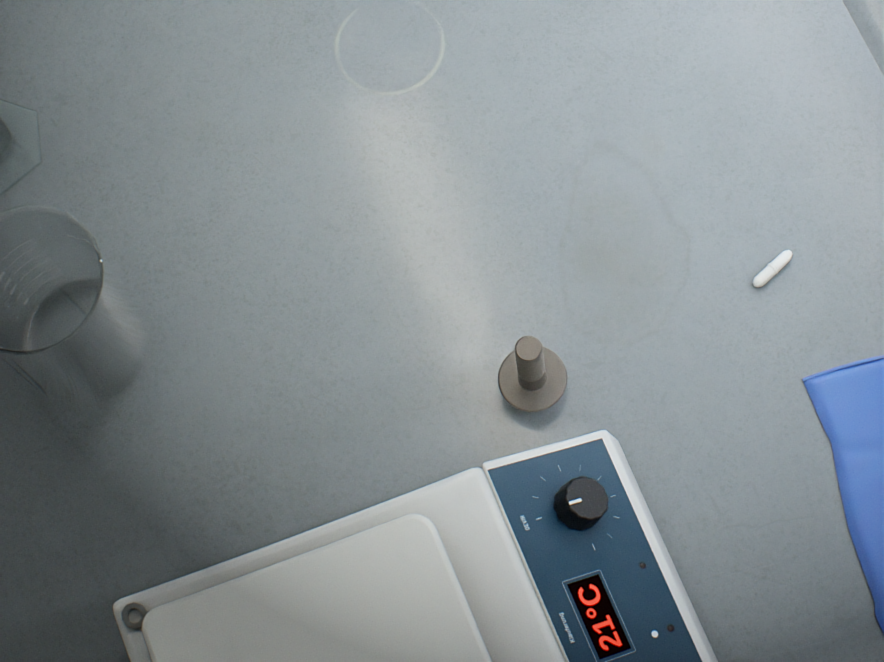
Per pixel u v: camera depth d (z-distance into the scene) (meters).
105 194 0.978
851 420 0.910
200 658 0.758
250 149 0.992
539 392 0.903
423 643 0.763
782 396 0.920
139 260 0.959
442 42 1.024
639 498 0.867
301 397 0.921
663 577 0.837
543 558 0.817
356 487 0.898
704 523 0.888
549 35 1.025
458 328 0.940
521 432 0.912
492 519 0.821
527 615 0.798
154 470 0.901
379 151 0.991
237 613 0.769
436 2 1.036
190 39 1.026
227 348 0.935
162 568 0.875
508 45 1.022
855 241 0.963
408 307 0.946
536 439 0.910
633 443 0.909
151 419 0.915
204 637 0.763
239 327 0.940
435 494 0.827
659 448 0.908
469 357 0.932
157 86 1.011
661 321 0.942
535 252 0.961
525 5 1.035
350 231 0.967
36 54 1.021
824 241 0.963
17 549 0.878
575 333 0.939
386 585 0.777
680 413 0.917
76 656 0.850
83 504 0.891
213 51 1.022
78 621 0.860
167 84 1.012
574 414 0.917
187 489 0.896
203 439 0.910
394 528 0.790
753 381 0.925
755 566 0.876
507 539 0.817
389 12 1.033
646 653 0.807
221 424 0.914
